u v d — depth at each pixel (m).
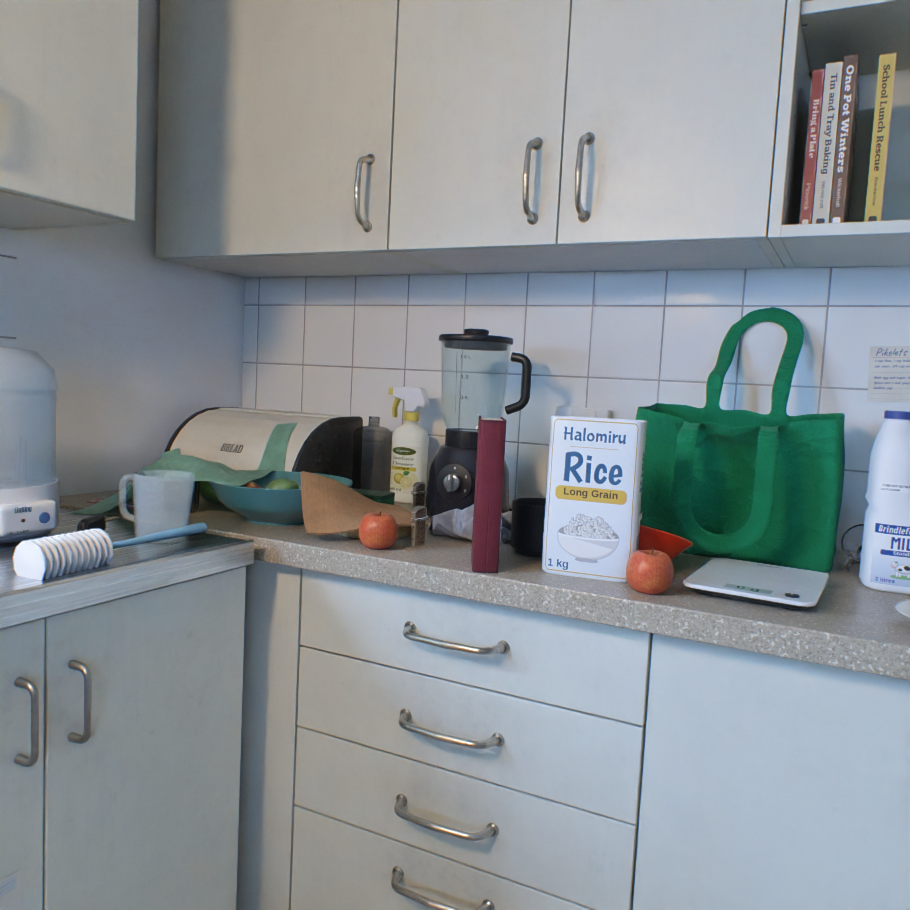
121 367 1.782
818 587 1.105
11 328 1.537
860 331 1.462
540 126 1.389
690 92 1.273
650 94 1.302
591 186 1.354
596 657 1.125
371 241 1.556
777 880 1.030
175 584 1.178
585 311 1.693
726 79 1.248
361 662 1.307
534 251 1.467
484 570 1.165
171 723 1.193
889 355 1.441
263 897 1.430
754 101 1.231
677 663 1.074
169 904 1.221
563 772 1.156
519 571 1.188
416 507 1.325
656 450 1.404
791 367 1.440
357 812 1.326
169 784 1.200
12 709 0.961
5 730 0.955
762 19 1.220
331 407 2.002
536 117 1.391
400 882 1.295
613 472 1.143
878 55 1.334
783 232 1.223
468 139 1.452
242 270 1.952
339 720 1.333
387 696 1.287
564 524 1.170
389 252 1.564
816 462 1.285
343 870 1.346
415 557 1.246
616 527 1.146
